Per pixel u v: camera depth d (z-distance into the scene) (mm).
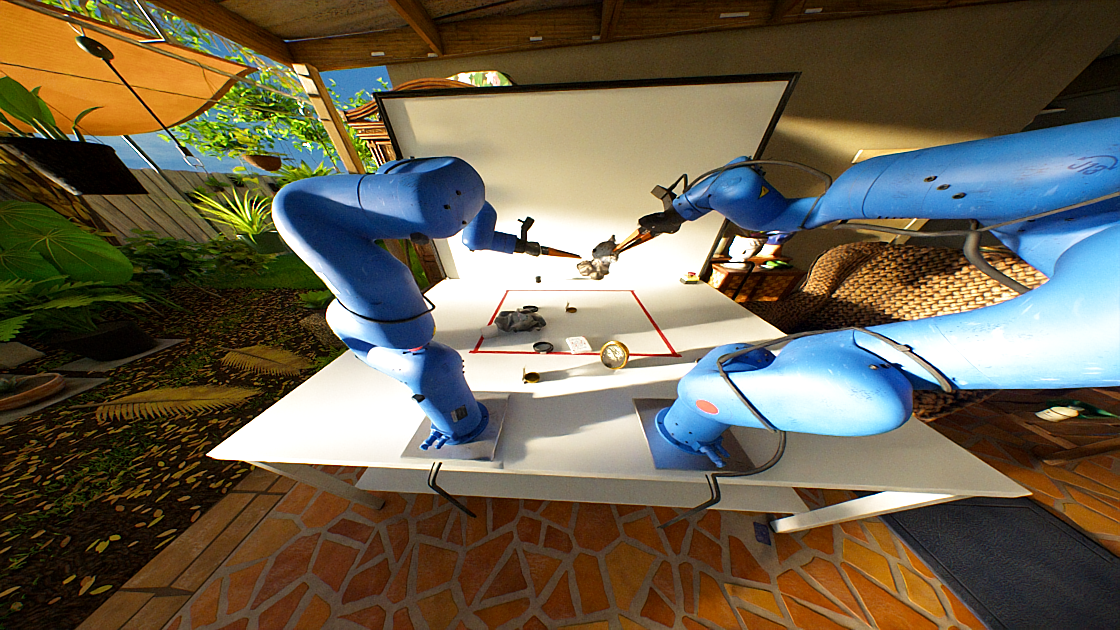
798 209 388
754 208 393
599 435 521
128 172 982
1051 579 742
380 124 1319
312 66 1488
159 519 924
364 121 1427
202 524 911
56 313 1642
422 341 333
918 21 1306
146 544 861
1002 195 195
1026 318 171
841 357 228
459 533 873
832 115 1578
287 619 702
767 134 937
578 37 1385
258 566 805
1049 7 1255
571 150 1018
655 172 1057
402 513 932
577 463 468
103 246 1885
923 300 1098
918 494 511
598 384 658
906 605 705
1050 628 661
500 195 1154
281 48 1433
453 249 1360
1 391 1407
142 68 1221
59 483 1053
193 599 742
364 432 538
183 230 3714
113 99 1378
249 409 1402
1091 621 670
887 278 1188
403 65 1524
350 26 1363
